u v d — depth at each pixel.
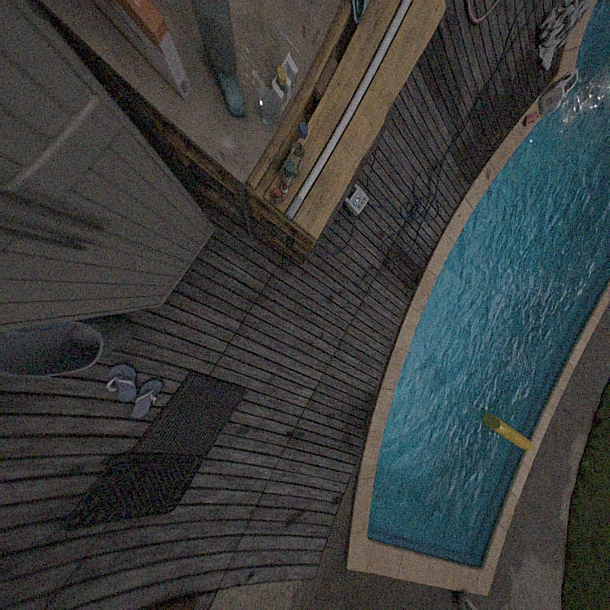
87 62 0.742
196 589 1.405
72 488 1.108
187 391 1.227
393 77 0.786
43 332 0.896
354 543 1.897
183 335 1.190
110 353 1.077
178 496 1.290
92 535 1.171
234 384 1.350
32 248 0.452
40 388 1.017
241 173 0.593
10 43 0.334
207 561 1.411
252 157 0.601
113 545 1.205
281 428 1.522
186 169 0.817
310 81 0.665
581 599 3.649
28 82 0.353
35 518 1.083
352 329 1.700
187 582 1.378
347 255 1.607
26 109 0.360
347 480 1.849
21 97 0.354
